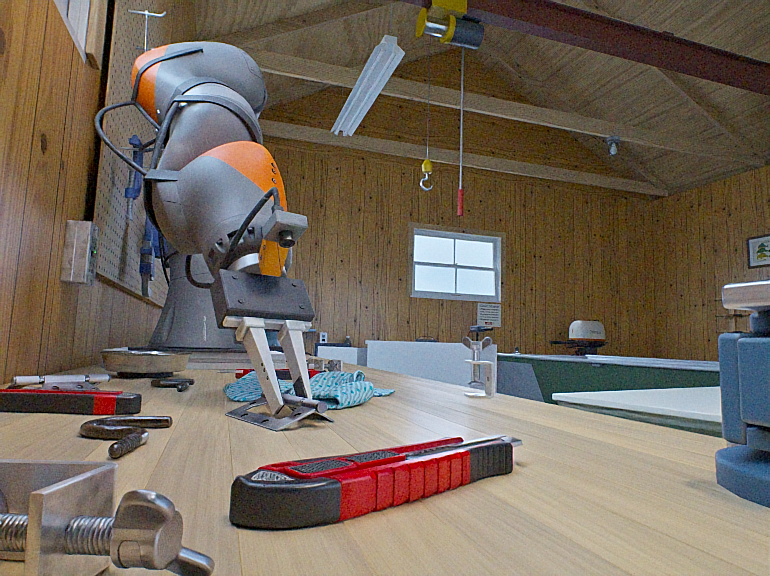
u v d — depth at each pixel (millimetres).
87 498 146
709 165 5720
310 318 554
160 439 355
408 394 725
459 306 5674
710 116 5037
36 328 797
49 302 848
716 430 645
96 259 969
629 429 469
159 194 586
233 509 196
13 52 648
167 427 399
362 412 525
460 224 5780
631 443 399
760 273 5233
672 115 5376
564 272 6169
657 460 340
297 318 546
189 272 628
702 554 184
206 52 859
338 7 3871
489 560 173
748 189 5413
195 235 594
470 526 204
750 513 233
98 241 975
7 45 630
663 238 6426
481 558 174
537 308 5996
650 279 6579
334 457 242
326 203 5302
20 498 162
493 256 5966
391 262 5468
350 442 367
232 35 3590
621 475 296
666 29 4588
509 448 291
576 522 213
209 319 1160
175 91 750
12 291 696
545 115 4438
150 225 1379
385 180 5540
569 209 6286
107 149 1057
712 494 262
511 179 6059
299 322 538
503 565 169
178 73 793
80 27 941
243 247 549
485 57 5985
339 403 533
